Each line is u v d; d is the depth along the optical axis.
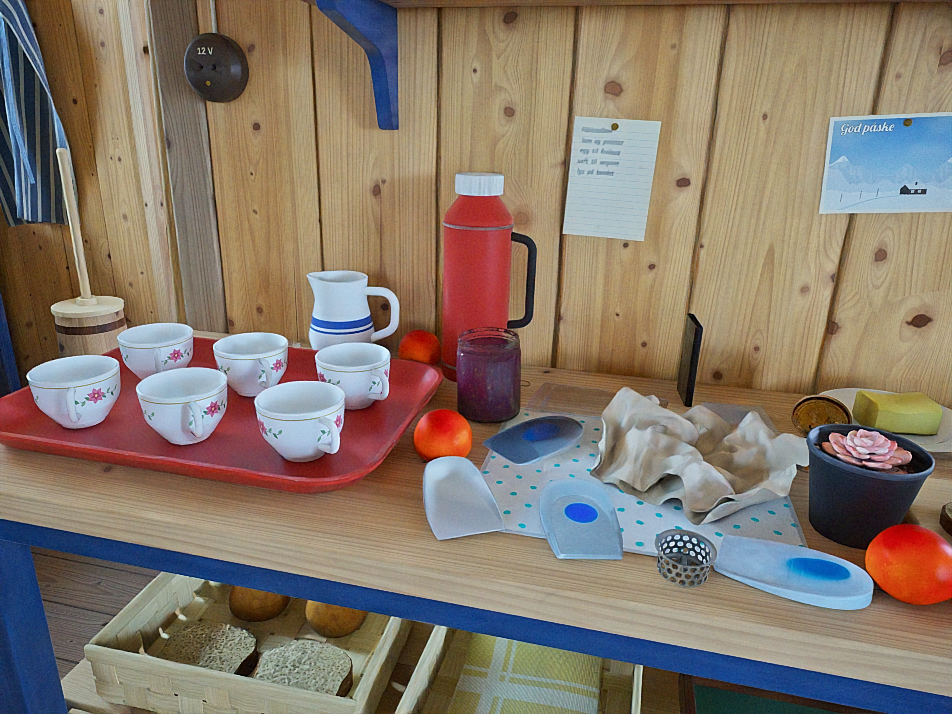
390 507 0.584
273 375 0.780
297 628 0.910
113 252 2.079
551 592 0.489
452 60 0.826
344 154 0.896
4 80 1.903
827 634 0.451
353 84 0.864
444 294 0.839
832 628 0.456
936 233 0.761
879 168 0.753
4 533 0.661
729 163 0.789
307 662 0.819
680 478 0.610
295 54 0.871
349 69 0.859
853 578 0.492
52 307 1.937
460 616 0.560
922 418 0.721
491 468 0.651
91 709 0.794
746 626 0.460
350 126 0.882
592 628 0.490
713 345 0.861
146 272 2.074
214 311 1.021
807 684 0.502
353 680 0.829
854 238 0.783
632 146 0.807
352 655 0.867
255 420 0.736
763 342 0.845
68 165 1.847
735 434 0.672
